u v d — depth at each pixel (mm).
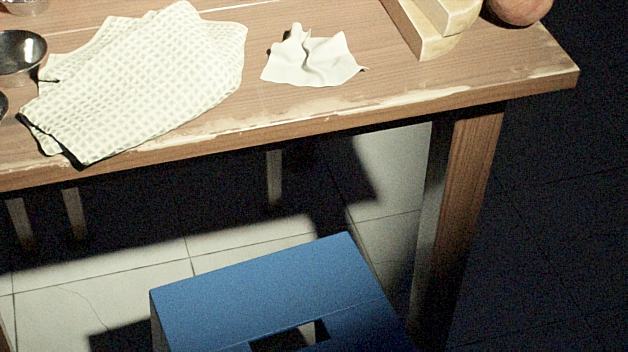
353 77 849
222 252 1672
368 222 1734
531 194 1797
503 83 847
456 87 840
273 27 908
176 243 1687
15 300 1582
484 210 1762
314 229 1718
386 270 1646
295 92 831
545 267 1657
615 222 1743
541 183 1820
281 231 1713
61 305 1576
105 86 788
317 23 914
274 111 811
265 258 1075
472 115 932
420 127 1942
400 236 1709
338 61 857
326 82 833
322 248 1088
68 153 766
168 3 938
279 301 1028
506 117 1972
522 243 1700
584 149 1898
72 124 755
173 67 788
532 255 1678
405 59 871
